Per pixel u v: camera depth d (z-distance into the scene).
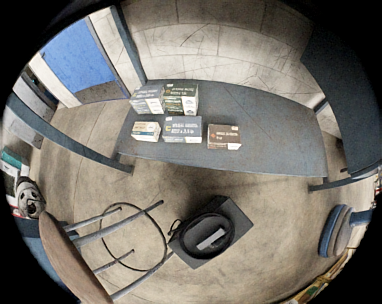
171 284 0.435
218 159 0.520
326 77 0.169
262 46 0.386
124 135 0.590
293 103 0.628
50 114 1.084
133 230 0.600
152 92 0.528
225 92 0.659
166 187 0.699
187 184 0.700
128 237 0.579
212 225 0.357
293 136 0.539
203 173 0.719
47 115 1.007
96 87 0.794
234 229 0.338
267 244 0.513
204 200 0.662
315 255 0.324
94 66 0.559
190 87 0.497
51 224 0.077
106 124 0.902
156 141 0.562
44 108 0.879
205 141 0.552
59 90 0.710
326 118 0.612
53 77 0.477
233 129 0.496
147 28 0.371
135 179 0.722
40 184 0.692
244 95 0.648
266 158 0.507
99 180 0.725
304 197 0.592
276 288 0.284
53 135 0.192
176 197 0.675
